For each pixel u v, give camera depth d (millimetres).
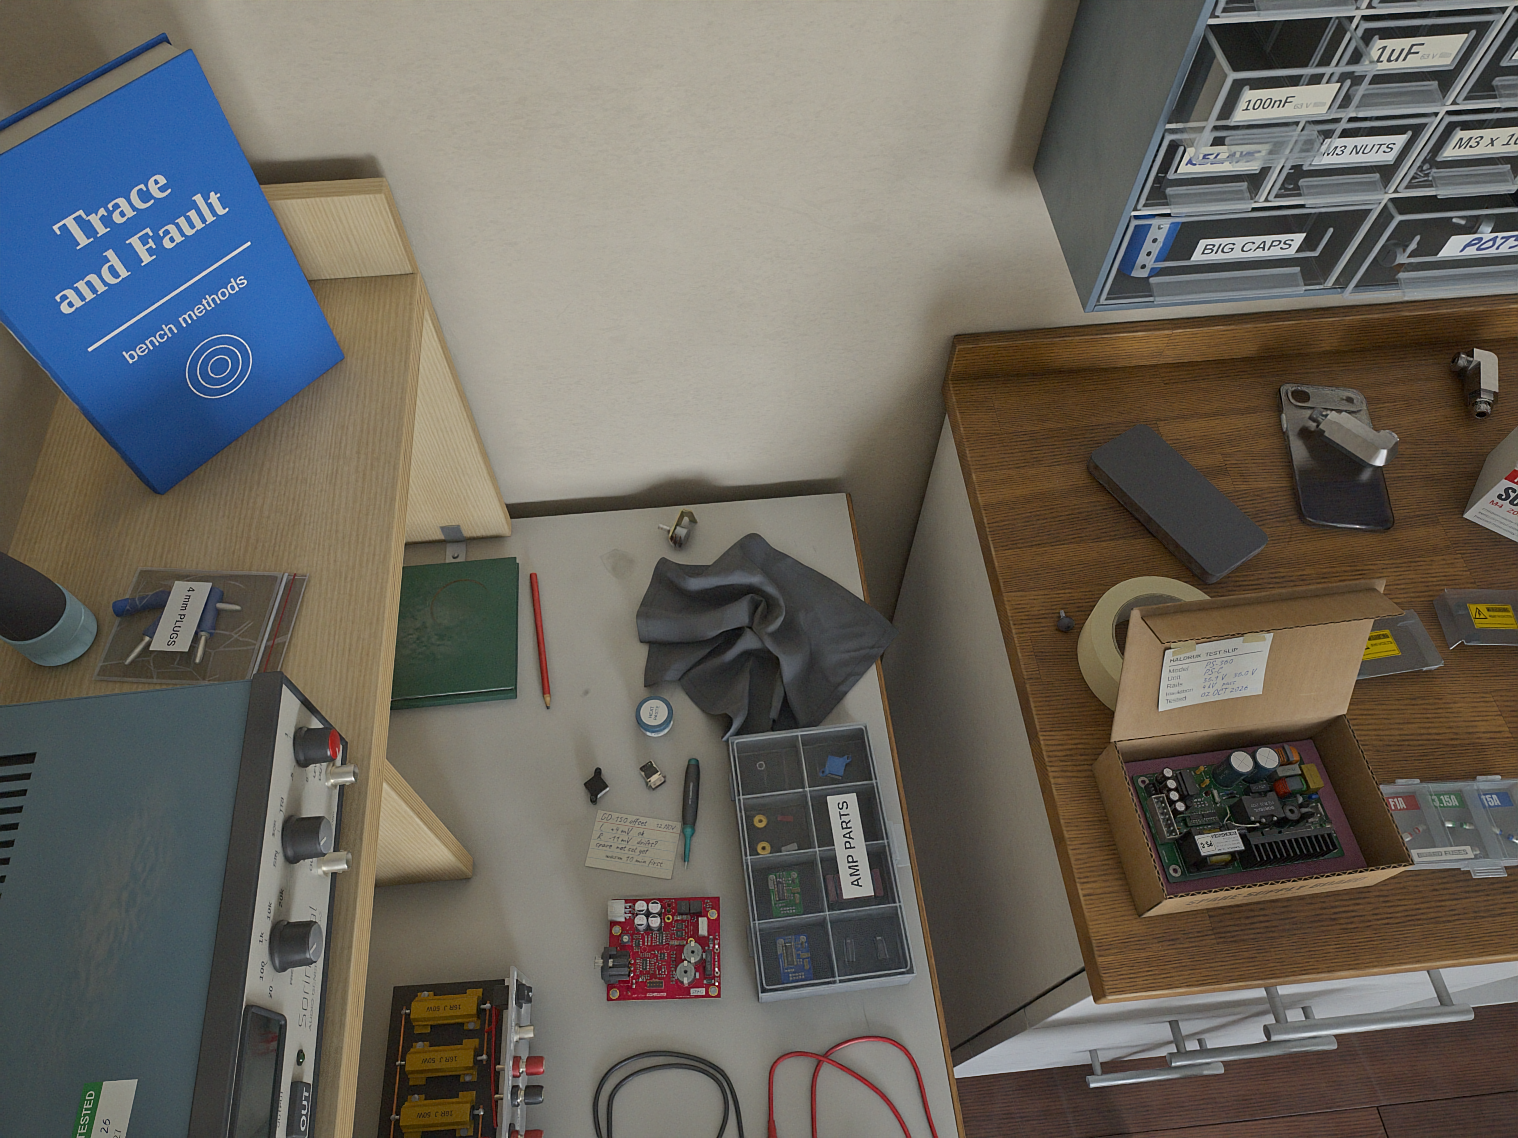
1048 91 725
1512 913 715
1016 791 866
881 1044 818
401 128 701
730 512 1077
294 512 644
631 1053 815
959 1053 1186
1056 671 809
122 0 612
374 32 643
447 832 816
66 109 496
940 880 1202
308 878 487
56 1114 385
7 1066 393
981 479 903
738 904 874
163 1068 393
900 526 1205
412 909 871
